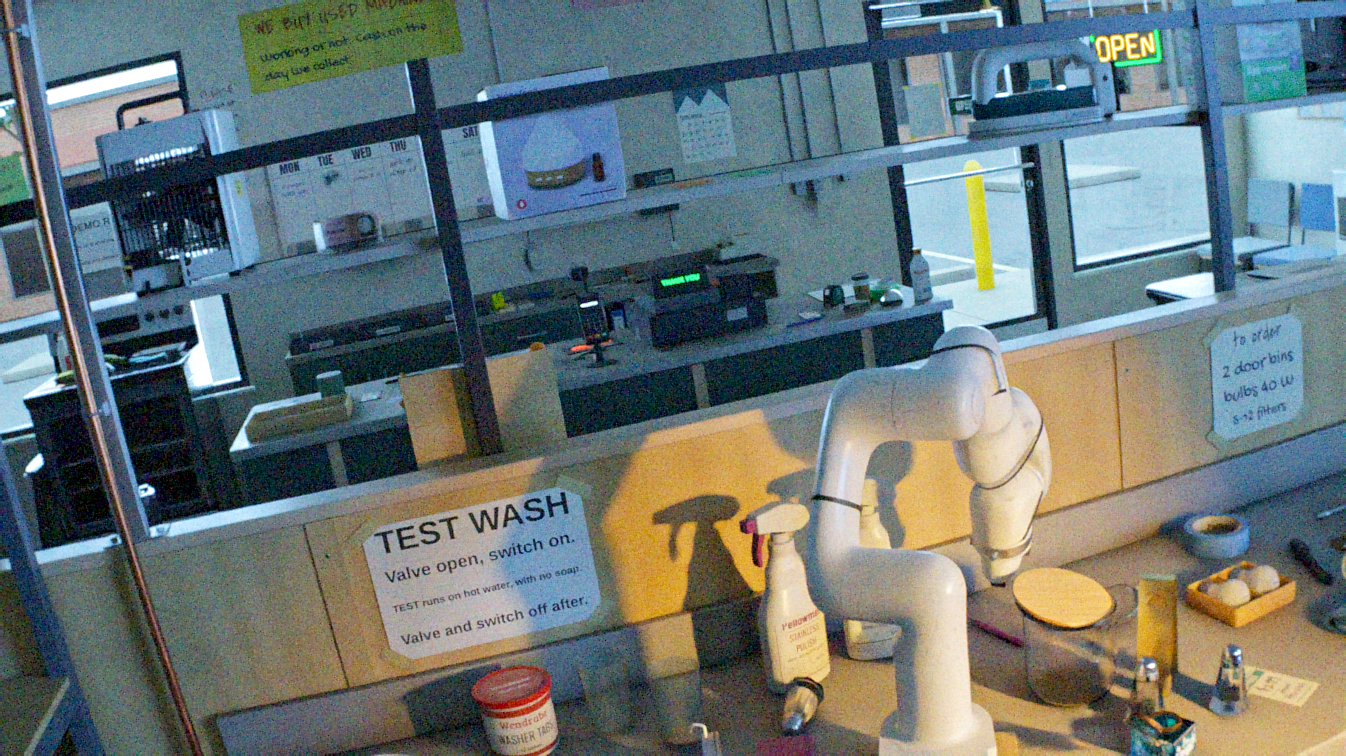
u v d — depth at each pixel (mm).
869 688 1483
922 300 3928
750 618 1625
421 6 5347
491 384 1606
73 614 1439
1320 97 1818
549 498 1549
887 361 3918
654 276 3866
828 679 1528
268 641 1505
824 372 3876
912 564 1144
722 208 5868
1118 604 1530
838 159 1727
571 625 1594
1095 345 1690
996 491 1342
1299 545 1567
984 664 1483
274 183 5357
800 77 5800
